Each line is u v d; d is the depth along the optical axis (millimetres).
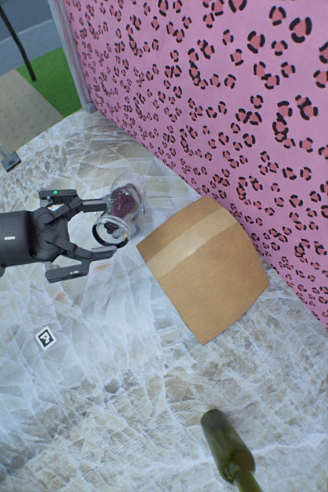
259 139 272
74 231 489
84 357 403
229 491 309
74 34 387
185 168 489
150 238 462
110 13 269
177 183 534
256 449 341
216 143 349
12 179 539
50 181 535
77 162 554
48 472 314
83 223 496
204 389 387
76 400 373
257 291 426
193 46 229
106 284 452
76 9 310
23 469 310
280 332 423
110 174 540
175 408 374
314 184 245
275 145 257
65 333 417
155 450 344
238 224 423
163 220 501
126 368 399
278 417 363
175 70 287
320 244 301
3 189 529
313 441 338
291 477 313
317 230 290
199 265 399
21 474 306
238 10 154
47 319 424
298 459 327
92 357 404
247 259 416
